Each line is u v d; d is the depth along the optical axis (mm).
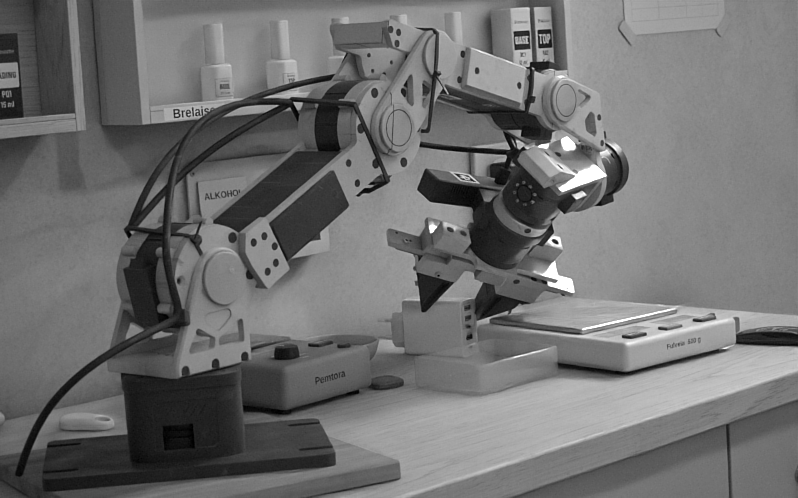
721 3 2379
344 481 1294
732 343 1753
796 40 2514
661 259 2299
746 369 1659
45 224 1626
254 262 1354
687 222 2337
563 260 2158
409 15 1944
